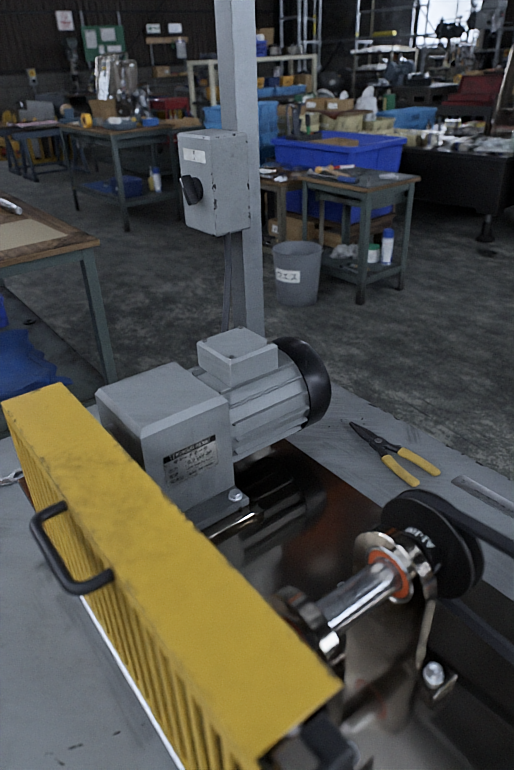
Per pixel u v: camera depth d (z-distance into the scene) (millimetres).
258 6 13188
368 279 3279
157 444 601
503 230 4516
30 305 3556
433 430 2210
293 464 783
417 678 499
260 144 4377
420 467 784
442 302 3306
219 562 395
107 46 11450
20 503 756
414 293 3446
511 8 9563
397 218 4976
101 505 452
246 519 685
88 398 2140
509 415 2276
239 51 796
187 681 330
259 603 364
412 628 489
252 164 883
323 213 3689
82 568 538
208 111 4204
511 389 2446
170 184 6786
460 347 2806
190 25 12384
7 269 1755
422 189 4509
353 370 2652
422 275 3711
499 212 4138
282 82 7239
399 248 4231
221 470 679
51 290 3776
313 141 3995
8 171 8173
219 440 656
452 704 488
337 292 3516
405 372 2614
